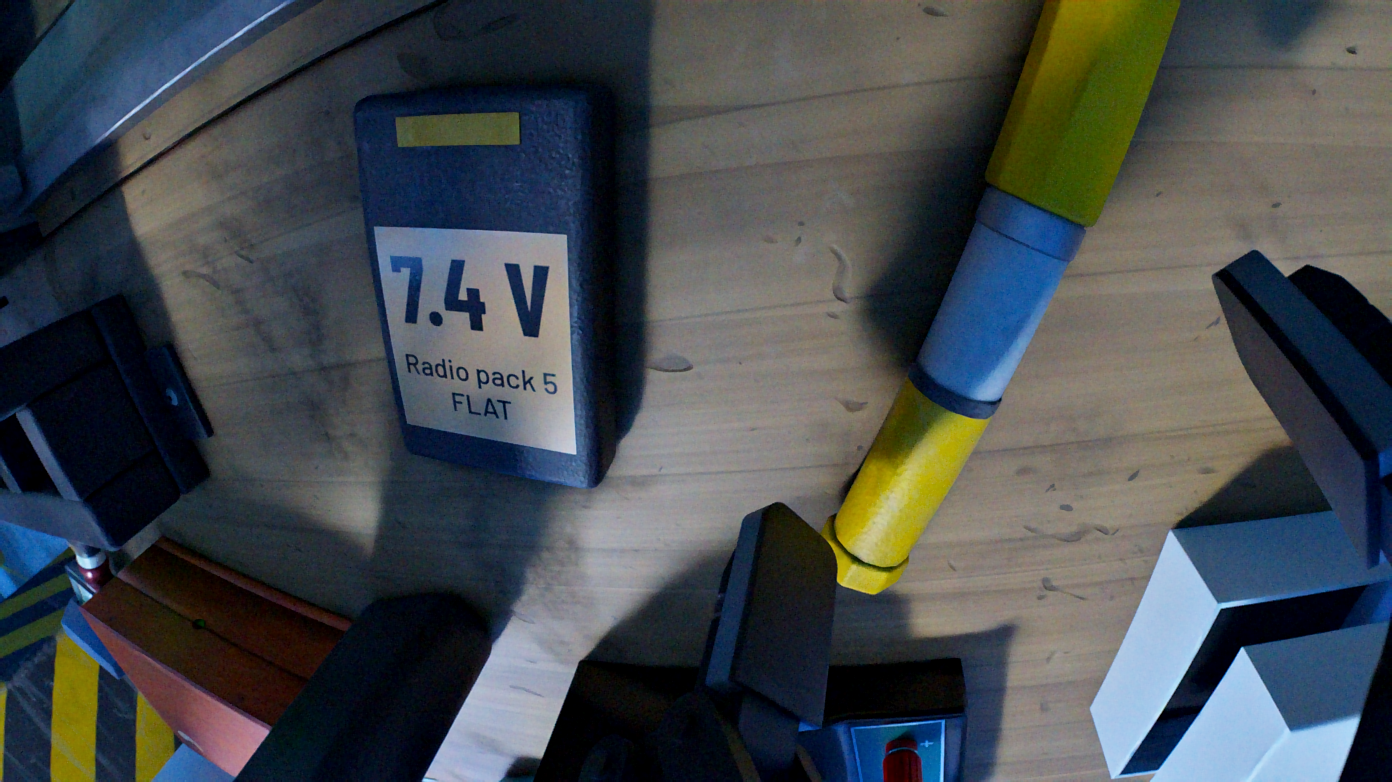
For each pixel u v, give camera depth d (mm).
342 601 222
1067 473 127
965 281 99
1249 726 81
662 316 133
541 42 110
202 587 226
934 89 99
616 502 160
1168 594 125
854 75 102
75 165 144
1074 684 158
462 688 179
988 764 186
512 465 138
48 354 144
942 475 112
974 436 108
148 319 177
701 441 145
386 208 115
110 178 152
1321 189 83
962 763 157
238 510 213
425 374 132
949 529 141
